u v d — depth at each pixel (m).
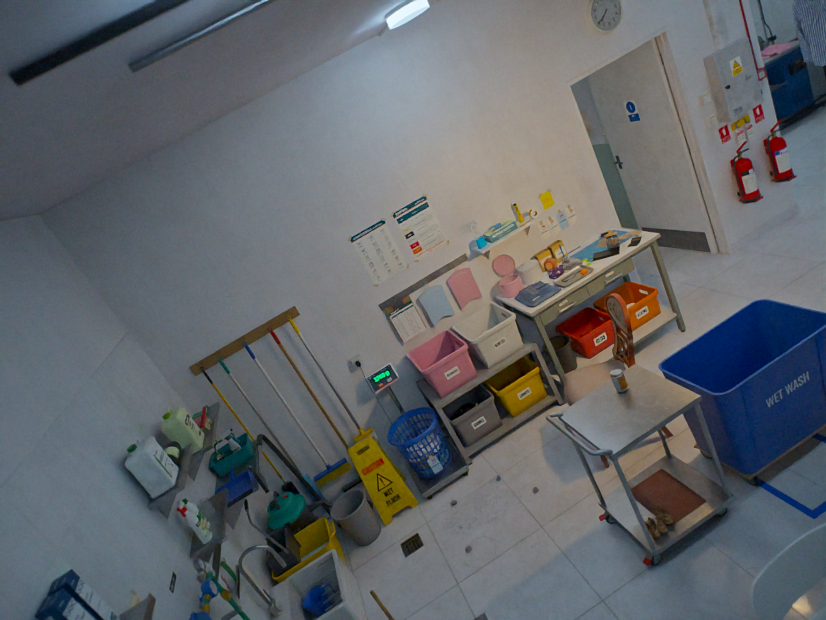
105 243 3.568
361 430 4.296
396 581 3.469
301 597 3.531
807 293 3.982
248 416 4.103
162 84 1.957
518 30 3.957
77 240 3.520
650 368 4.097
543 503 3.450
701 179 4.757
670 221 5.353
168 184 3.585
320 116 3.736
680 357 2.976
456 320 4.374
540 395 4.214
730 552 2.623
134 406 3.145
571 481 3.499
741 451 2.712
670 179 5.042
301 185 3.810
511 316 3.954
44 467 2.098
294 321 4.025
